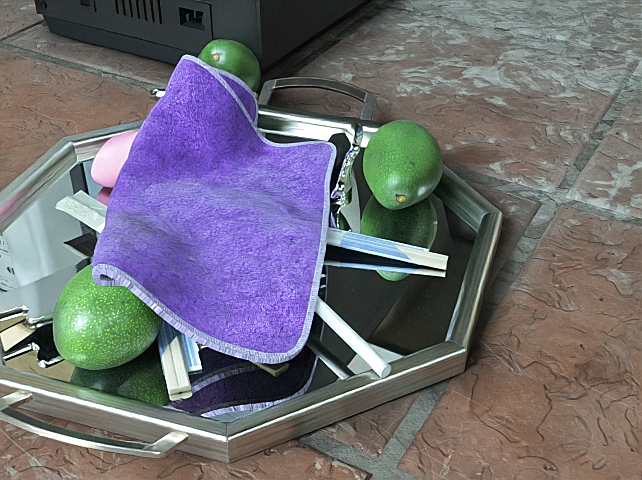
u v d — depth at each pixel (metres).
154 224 0.529
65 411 0.457
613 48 0.869
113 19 0.832
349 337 0.477
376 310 0.524
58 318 0.455
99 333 0.448
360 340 0.473
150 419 0.439
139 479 0.431
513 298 0.546
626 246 0.592
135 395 0.467
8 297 0.509
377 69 0.827
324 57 0.850
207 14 0.766
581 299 0.545
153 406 0.445
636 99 0.773
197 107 0.612
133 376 0.479
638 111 0.754
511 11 0.949
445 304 0.529
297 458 0.442
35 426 0.417
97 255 0.461
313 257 0.520
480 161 0.685
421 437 0.454
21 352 0.495
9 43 0.883
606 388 0.482
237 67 0.699
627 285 0.557
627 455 0.443
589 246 0.592
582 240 0.598
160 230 0.518
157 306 0.453
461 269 0.557
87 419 0.455
